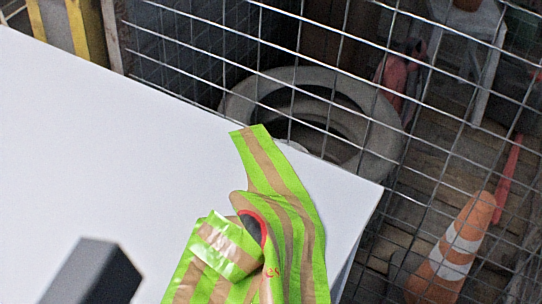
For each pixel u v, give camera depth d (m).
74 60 0.956
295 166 0.800
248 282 0.652
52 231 0.686
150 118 0.855
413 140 1.894
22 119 0.837
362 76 2.139
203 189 0.758
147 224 0.708
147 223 0.709
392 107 1.539
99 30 1.087
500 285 1.475
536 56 2.457
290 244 0.647
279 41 2.036
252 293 0.643
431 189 1.733
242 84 1.568
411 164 1.809
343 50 1.789
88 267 0.208
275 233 0.627
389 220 1.634
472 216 1.125
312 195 0.762
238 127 0.851
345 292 1.448
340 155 1.791
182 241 0.693
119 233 0.694
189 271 0.646
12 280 0.625
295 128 1.859
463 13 1.703
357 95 1.556
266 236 0.602
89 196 0.734
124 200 0.734
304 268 0.662
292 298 0.626
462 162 1.831
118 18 1.032
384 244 1.569
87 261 0.211
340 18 1.707
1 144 0.793
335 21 1.724
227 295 0.638
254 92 1.543
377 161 1.370
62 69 0.936
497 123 1.995
